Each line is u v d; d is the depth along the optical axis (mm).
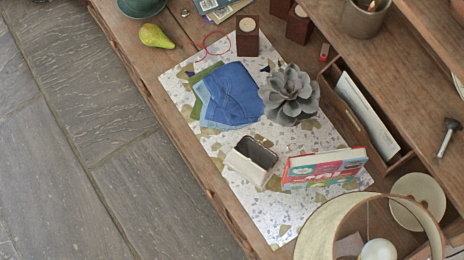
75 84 2325
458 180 861
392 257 832
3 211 2158
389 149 1211
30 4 2469
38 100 2309
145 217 2131
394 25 955
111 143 2233
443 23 664
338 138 1301
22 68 2362
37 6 2467
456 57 648
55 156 2225
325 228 864
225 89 1326
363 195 891
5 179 2201
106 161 2212
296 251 969
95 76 2332
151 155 2211
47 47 2390
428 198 1244
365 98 1285
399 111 903
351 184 1265
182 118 1335
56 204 2160
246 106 1312
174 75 1369
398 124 899
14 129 2270
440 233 793
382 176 1264
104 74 2332
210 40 1400
